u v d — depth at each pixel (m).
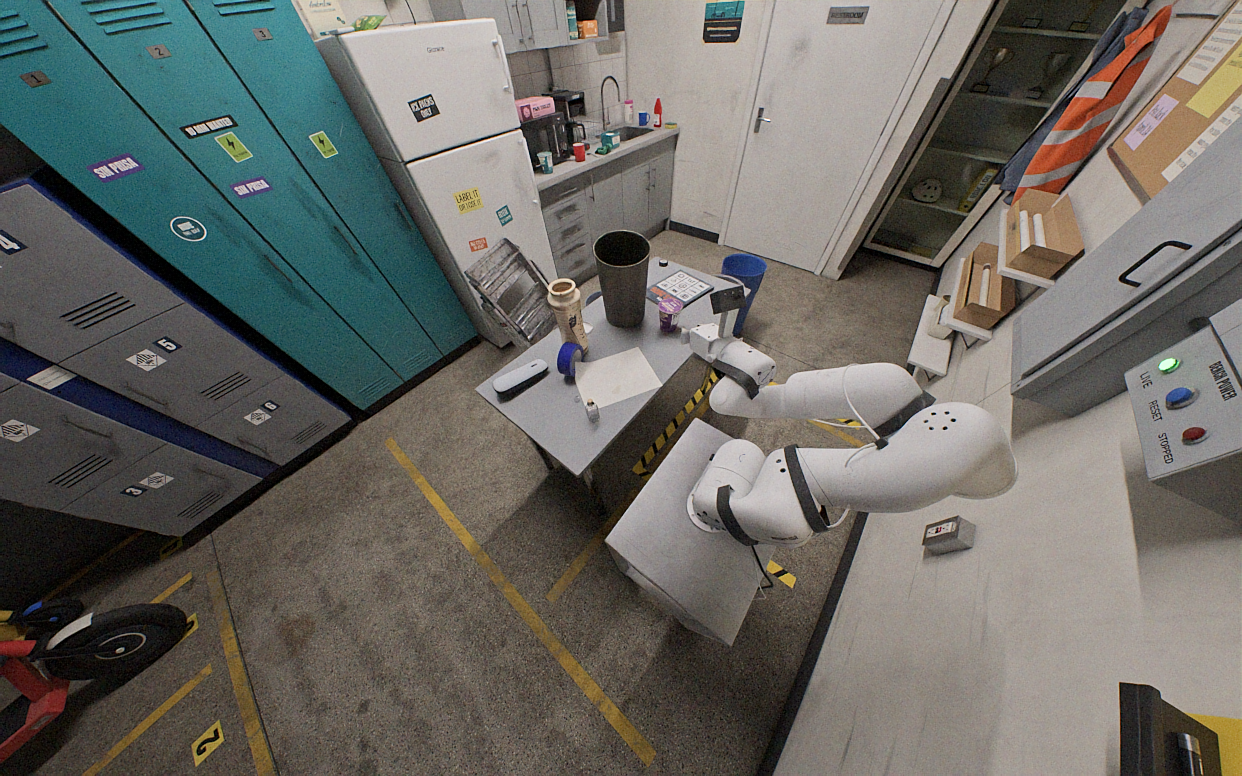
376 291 1.598
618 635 1.198
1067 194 1.152
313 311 1.431
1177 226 0.485
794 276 2.642
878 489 0.339
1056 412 0.715
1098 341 0.560
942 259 2.454
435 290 1.836
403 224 1.540
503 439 1.789
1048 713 0.419
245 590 1.356
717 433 0.909
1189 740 0.255
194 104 0.904
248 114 1.001
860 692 0.783
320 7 1.148
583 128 2.097
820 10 1.654
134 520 1.248
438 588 1.333
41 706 0.936
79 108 0.751
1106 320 0.550
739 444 0.546
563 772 0.975
